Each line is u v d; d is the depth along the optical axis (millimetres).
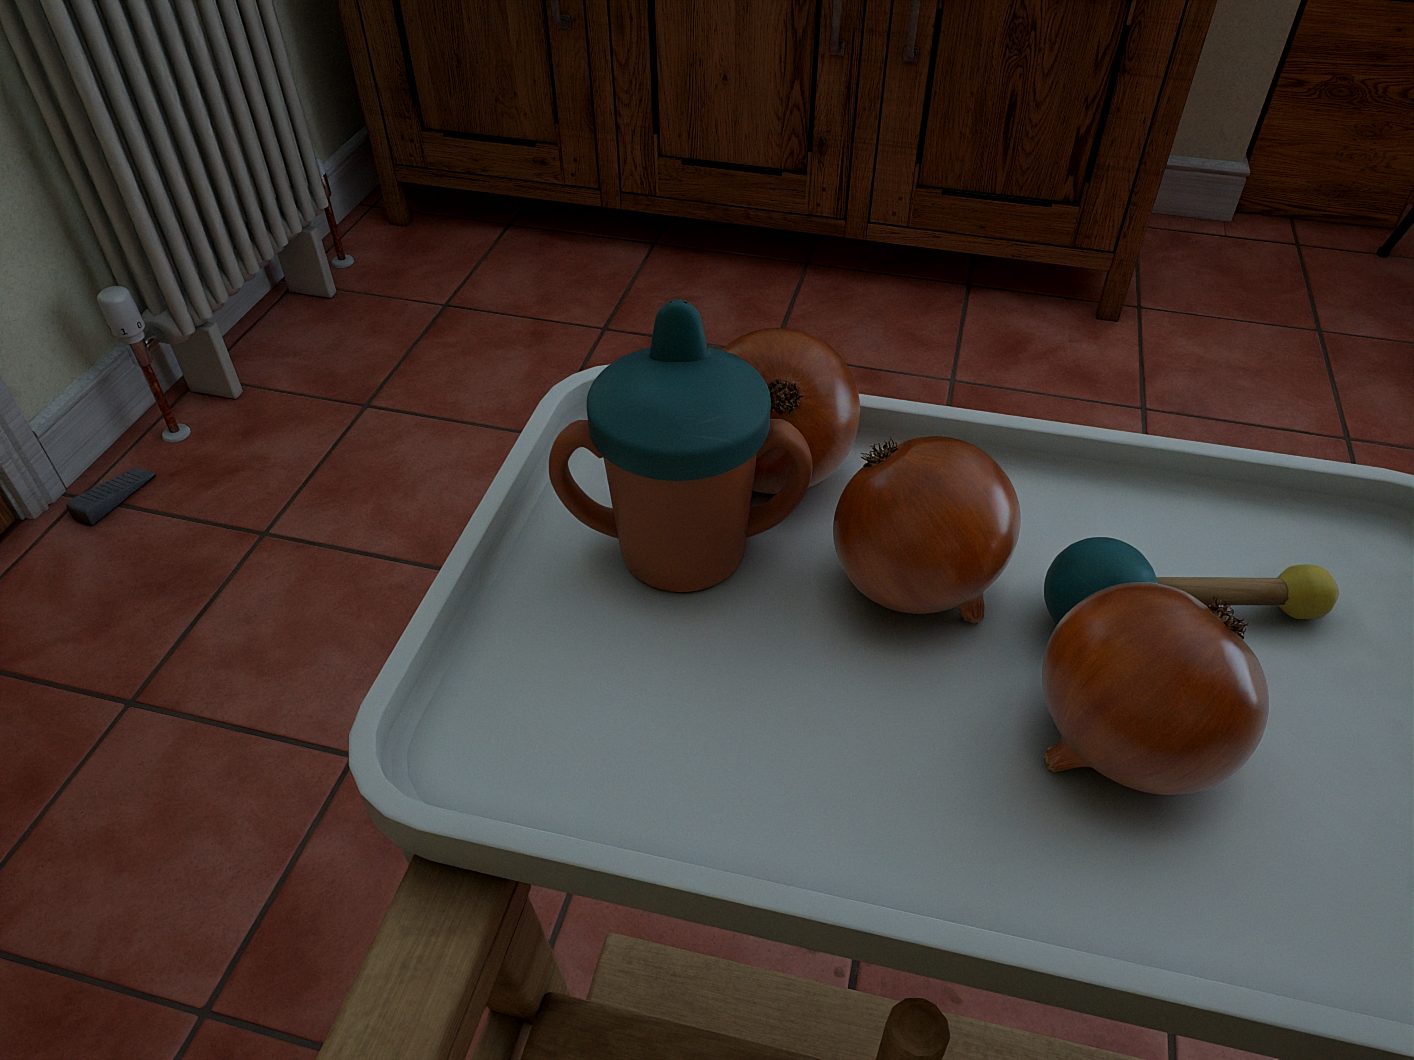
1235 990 335
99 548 1549
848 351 1892
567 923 1144
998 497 430
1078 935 368
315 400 1796
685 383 433
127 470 1671
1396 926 370
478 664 454
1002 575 492
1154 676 361
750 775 415
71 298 1606
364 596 1480
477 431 1737
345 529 1576
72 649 1415
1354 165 2123
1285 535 511
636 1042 525
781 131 1878
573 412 572
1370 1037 324
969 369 1852
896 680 448
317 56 2083
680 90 1874
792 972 1105
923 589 431
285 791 1260
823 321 1960
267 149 1770
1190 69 1636
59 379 1611
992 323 1953
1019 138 1782
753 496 531
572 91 1917
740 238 2175
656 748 424
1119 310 1936
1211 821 400
